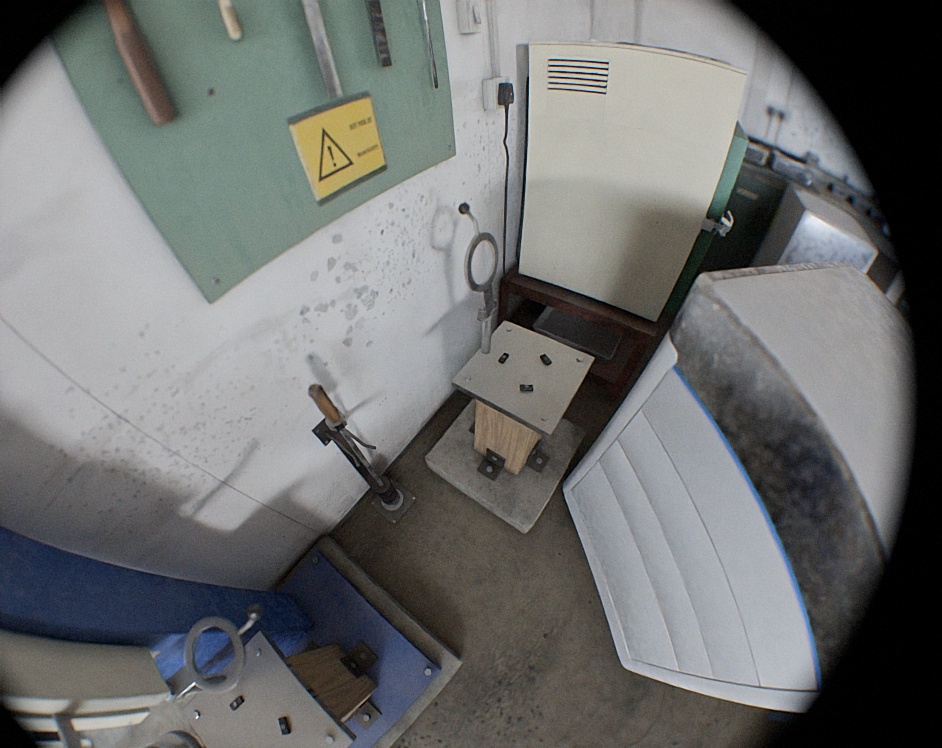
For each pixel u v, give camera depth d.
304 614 0.966
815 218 0.767
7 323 0.255
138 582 0.466
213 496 0.682
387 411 1.131
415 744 0.762
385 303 0.846
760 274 0.390
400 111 0.547
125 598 0.403
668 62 0.445
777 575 0.281
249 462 0.729
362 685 0.758
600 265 1.019
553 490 1.094
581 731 0.690
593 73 0.594
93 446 0.419
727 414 0.384
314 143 0.464
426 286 0.953
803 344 0.293
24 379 0.297
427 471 1.355
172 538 0.629
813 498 0.234
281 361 0.671
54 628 0.241
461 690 0.852
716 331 0.379
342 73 0.421
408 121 0.575
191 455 0.590
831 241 0.756
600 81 0.600
